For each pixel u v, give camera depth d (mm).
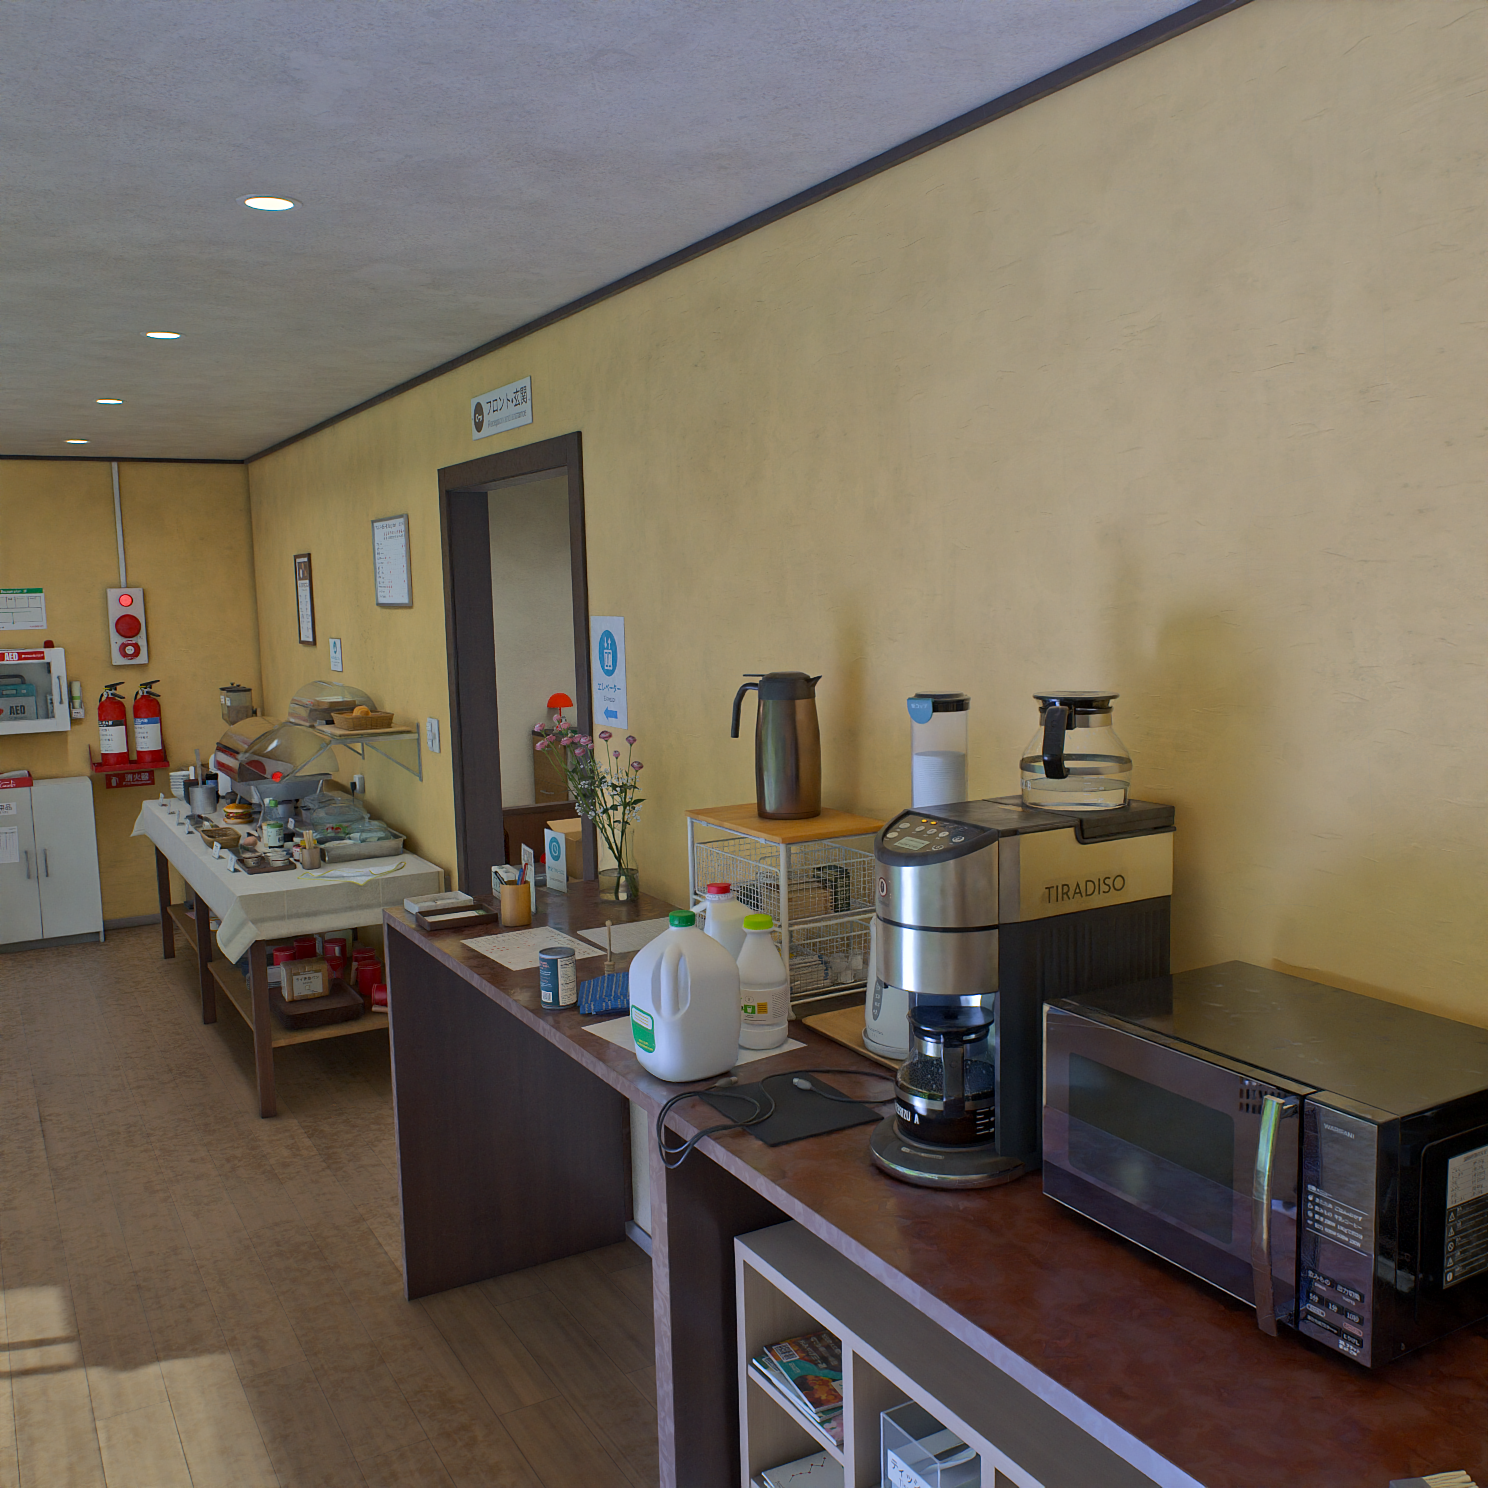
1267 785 1835
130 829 7513
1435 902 1637
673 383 3204
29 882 7022
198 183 2495
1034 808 1873
